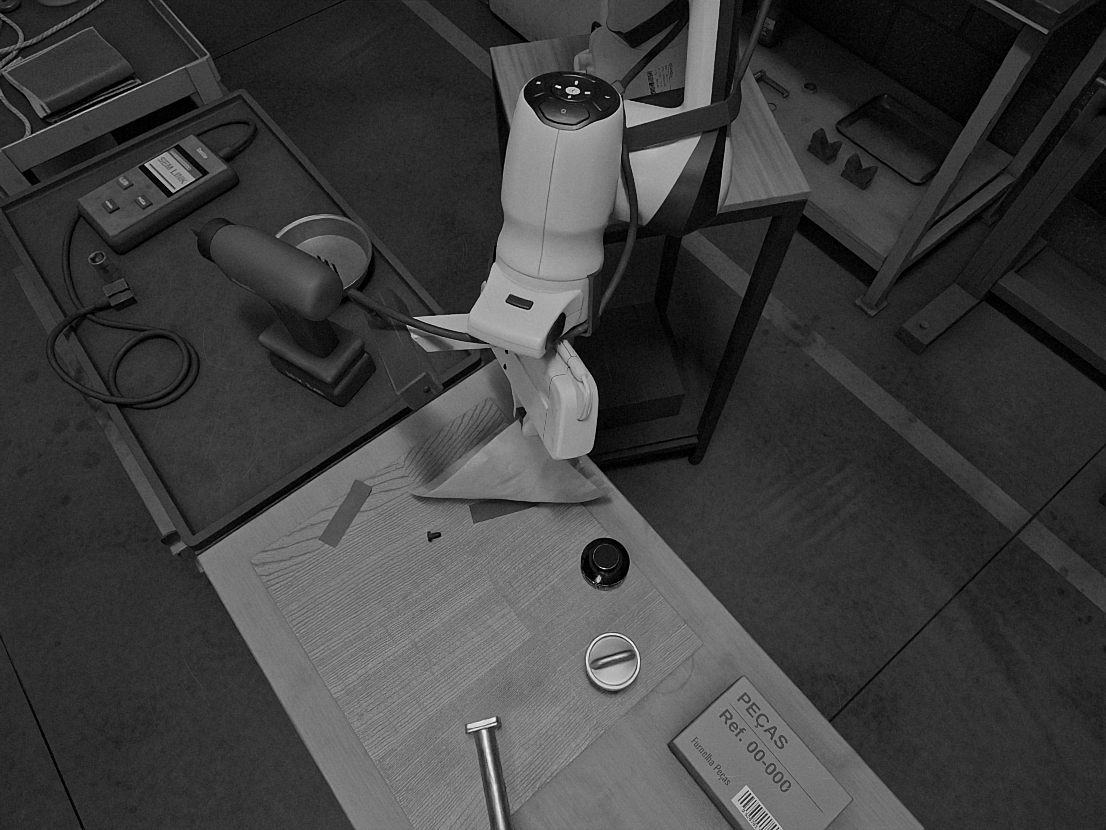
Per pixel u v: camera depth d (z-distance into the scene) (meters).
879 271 1.884
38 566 1.681
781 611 1.617
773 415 1.849
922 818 1.426
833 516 1.720
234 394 0.957
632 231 0.604
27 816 1.442
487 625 0.743
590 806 0.666
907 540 1.691
